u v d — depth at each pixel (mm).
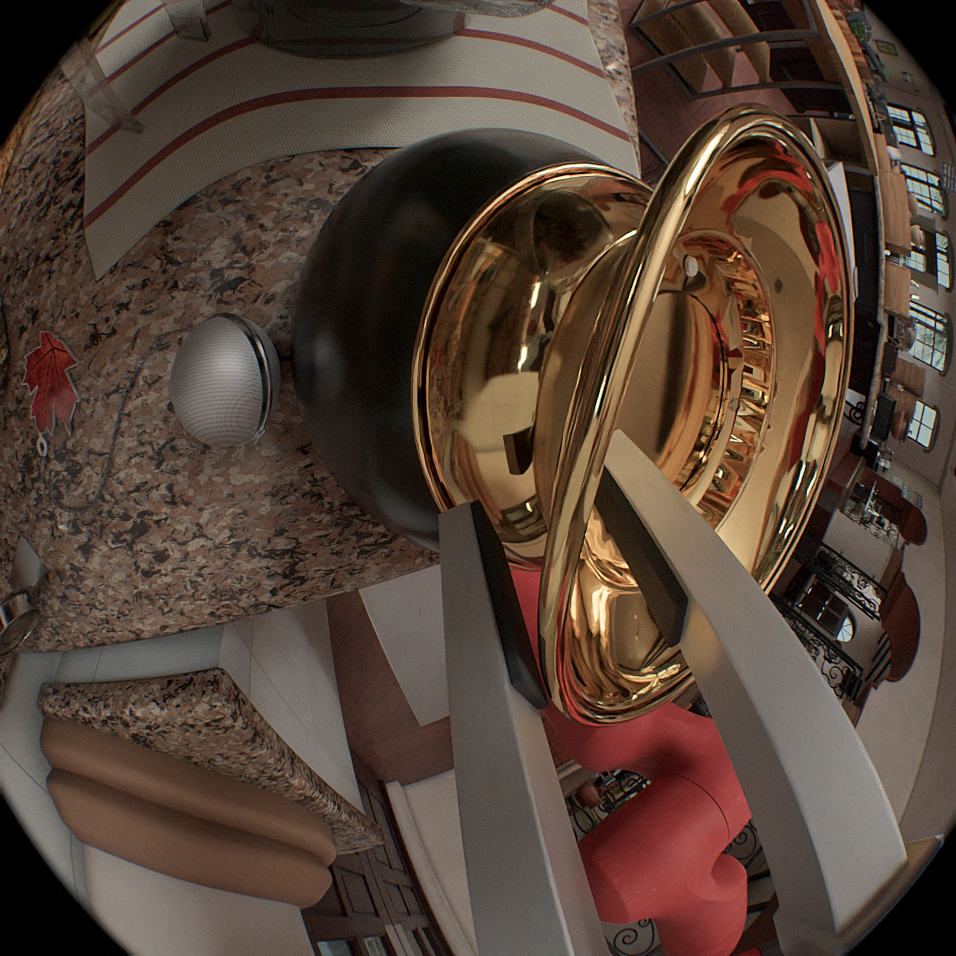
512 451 76
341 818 305
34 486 84
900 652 2131
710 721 257
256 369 112
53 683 110
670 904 128
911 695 1291
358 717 1563
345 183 129
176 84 57
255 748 206
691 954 100
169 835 108
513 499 82
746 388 101
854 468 5159
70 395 90
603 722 60
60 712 95
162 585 152
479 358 72
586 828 3531
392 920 697
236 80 76
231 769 202
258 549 177
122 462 121
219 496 157
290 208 123
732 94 1066
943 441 3864
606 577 82
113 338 99
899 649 2203
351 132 117
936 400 3955
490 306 69
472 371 73
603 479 56
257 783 222
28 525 83
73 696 116
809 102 1069
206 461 147
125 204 75
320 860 247
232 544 168
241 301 130
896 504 4632
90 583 122
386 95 115
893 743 1063
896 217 574
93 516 117
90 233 67
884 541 3931
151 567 146
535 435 73
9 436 63
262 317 138
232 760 199
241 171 104
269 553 181
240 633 293
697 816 173
